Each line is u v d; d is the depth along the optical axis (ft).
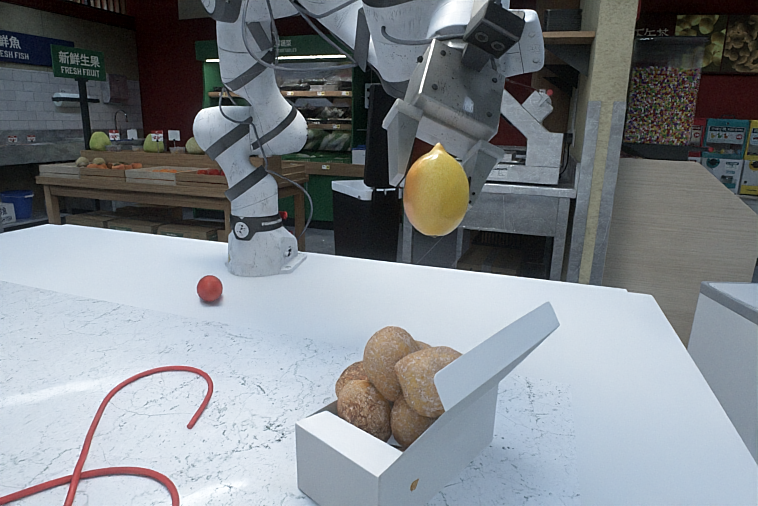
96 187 9.831
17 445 1.649
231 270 3.683
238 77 3.117
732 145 13.899
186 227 10.081
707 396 2.102
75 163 11.177
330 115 17.628
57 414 1.843
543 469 1.626
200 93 19.351
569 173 7.050
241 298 3.179
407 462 1.324
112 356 2.327
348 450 1.329
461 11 1.621
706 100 13.844
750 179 12.818
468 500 1.483
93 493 1.452
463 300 3.249
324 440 1.369
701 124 12.985
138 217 11.024
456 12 1.624
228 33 2.959
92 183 9.845
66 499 1.388
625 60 5.134
